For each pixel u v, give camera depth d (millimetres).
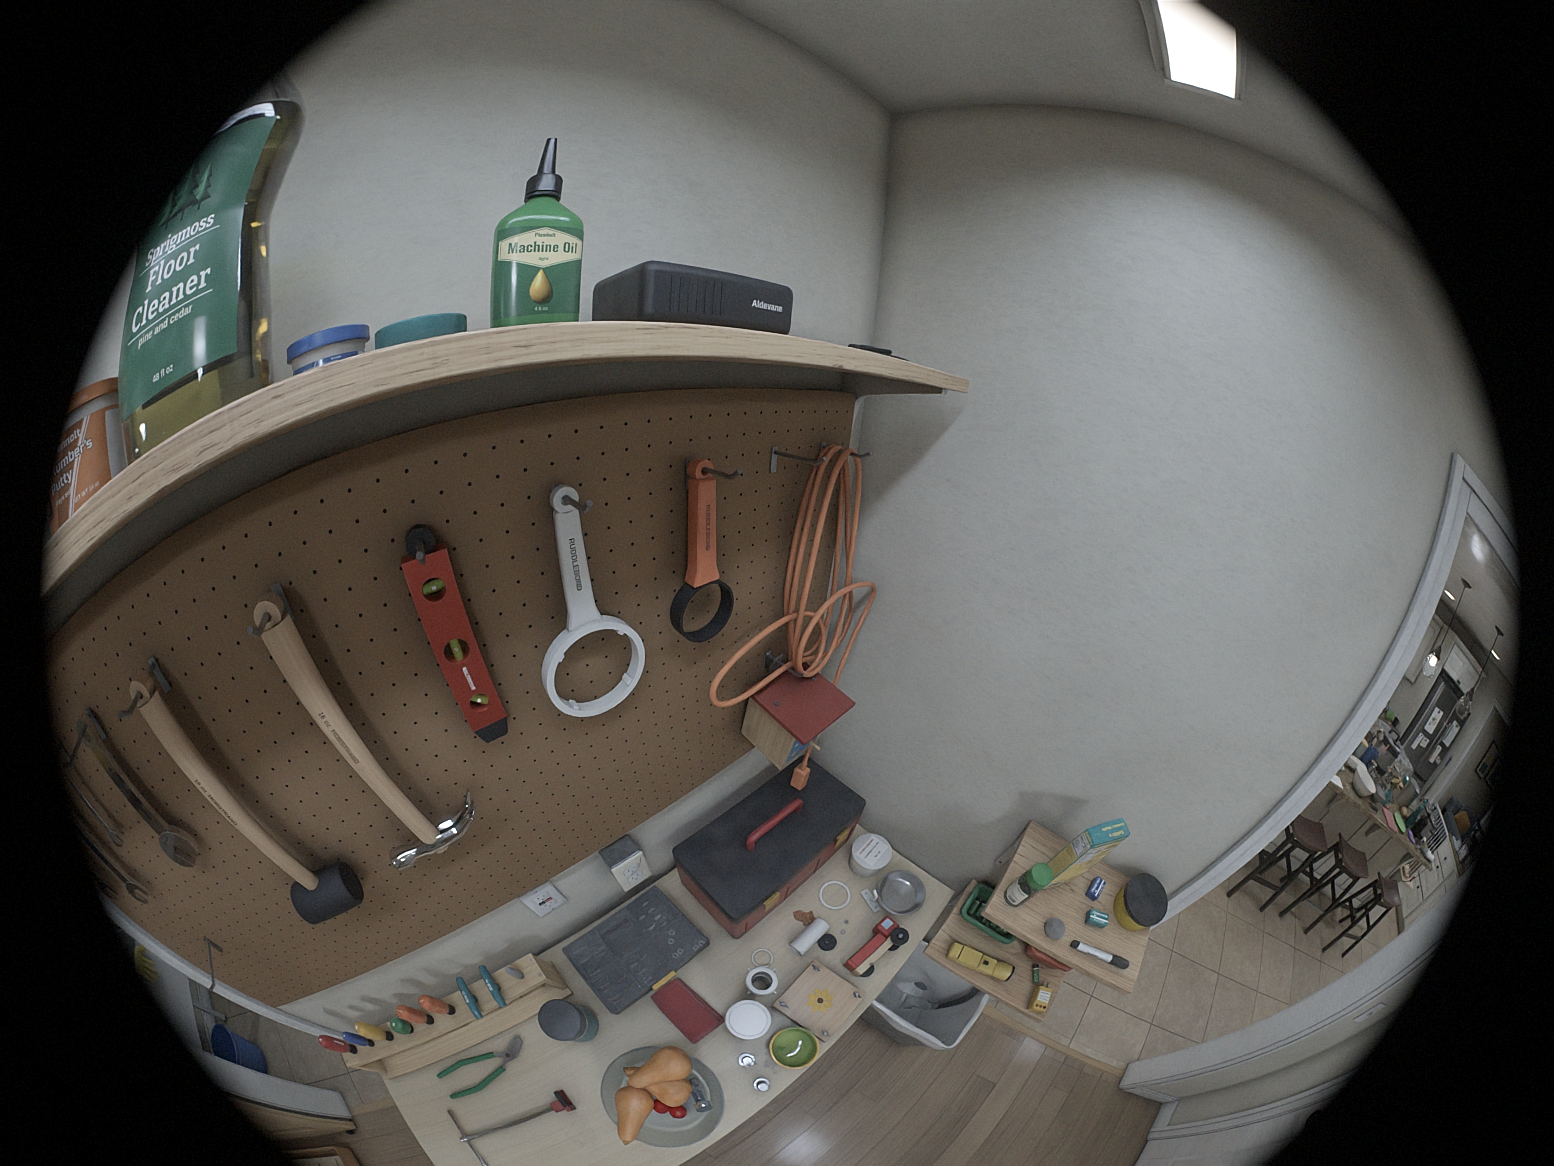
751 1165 537
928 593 713
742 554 560
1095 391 405
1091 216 283
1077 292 358
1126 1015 844
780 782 916
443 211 155
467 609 314
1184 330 279
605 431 346
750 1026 459
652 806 655
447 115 90
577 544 352
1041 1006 514
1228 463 303
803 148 324
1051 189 295
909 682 809
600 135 193
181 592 83
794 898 829
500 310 162
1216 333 247
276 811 176
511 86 103
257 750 160
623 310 230
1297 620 269
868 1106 763
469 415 273
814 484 562
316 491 173
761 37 171
